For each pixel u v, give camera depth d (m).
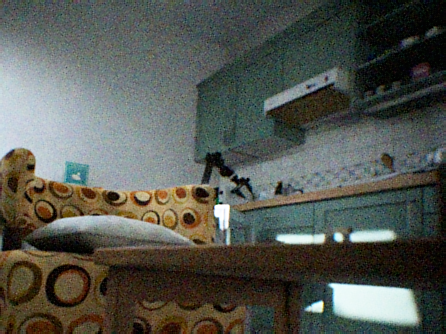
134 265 0.471
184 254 0.385
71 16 3.073
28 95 2.877
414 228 1.612
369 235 1.784
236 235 2.555
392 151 2.276
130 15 3.320
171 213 1.352
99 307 0.882
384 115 2.284
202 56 3.647
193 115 3.555
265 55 2.856
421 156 2.136
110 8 3.236
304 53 2.551
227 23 3.419
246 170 3.333
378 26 2.173
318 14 2.475
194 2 3.191
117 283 0.563
